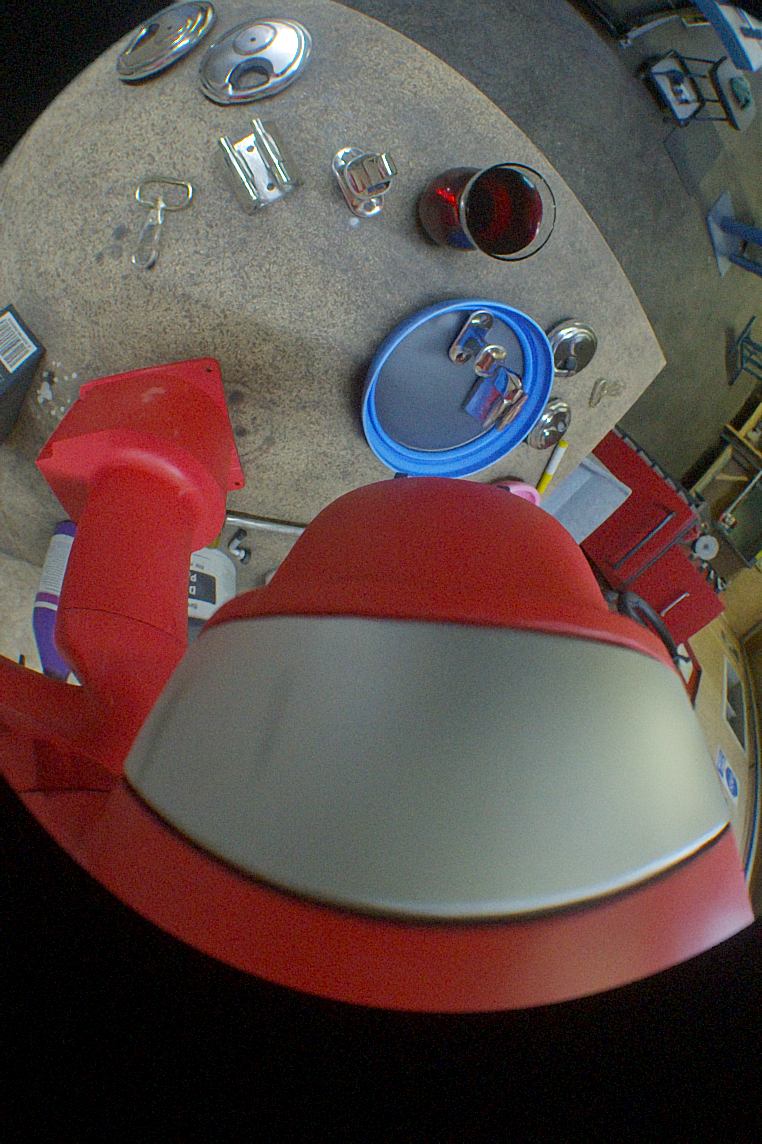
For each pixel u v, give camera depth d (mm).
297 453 273
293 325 199
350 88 96
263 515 302
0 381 51
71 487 113
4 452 93
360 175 119
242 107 78
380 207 164
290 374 223
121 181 67
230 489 258
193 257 134
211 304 161
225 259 146
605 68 479
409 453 317
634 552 1121
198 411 176
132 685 65
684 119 586
